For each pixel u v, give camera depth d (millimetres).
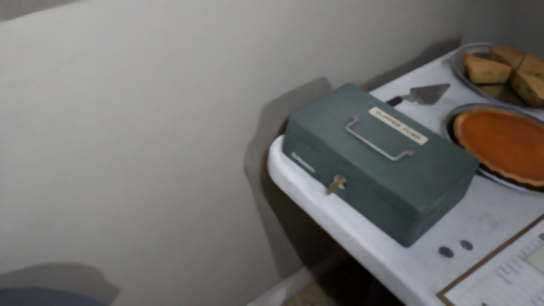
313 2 1010
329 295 1559
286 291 1507
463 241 858
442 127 1088
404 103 1150
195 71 912
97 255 985
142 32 807
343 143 915
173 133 952
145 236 1042
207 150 1030
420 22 1279
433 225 875
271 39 989
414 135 936
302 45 1052
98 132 848
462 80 1225
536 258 831
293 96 1114
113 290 1062
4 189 793
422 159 888
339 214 898
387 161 882
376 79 1282
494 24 1369
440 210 861
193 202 1082
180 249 1132
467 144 996
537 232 873
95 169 881
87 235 944
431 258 832
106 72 802
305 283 1559
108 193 926
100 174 893
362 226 879
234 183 1136
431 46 1368
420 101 1147
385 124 958
